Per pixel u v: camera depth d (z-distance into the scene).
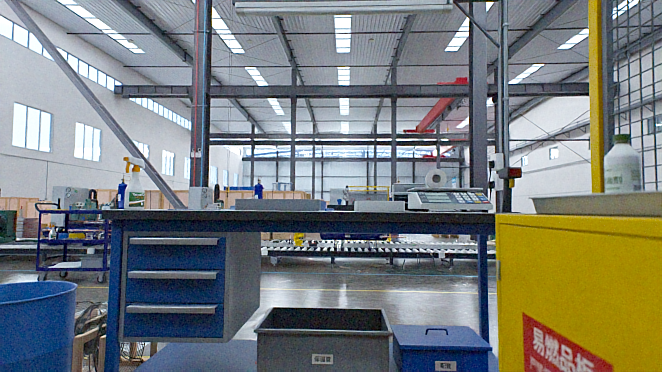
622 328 0.584
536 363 0.839
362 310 2.071
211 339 1.610
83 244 6.577
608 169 0.957
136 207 1.688
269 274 5.411
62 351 1.468
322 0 2.207
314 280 4.984
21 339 1.340
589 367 0.661
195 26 10.547
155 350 2.204
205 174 10.678
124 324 1.633
